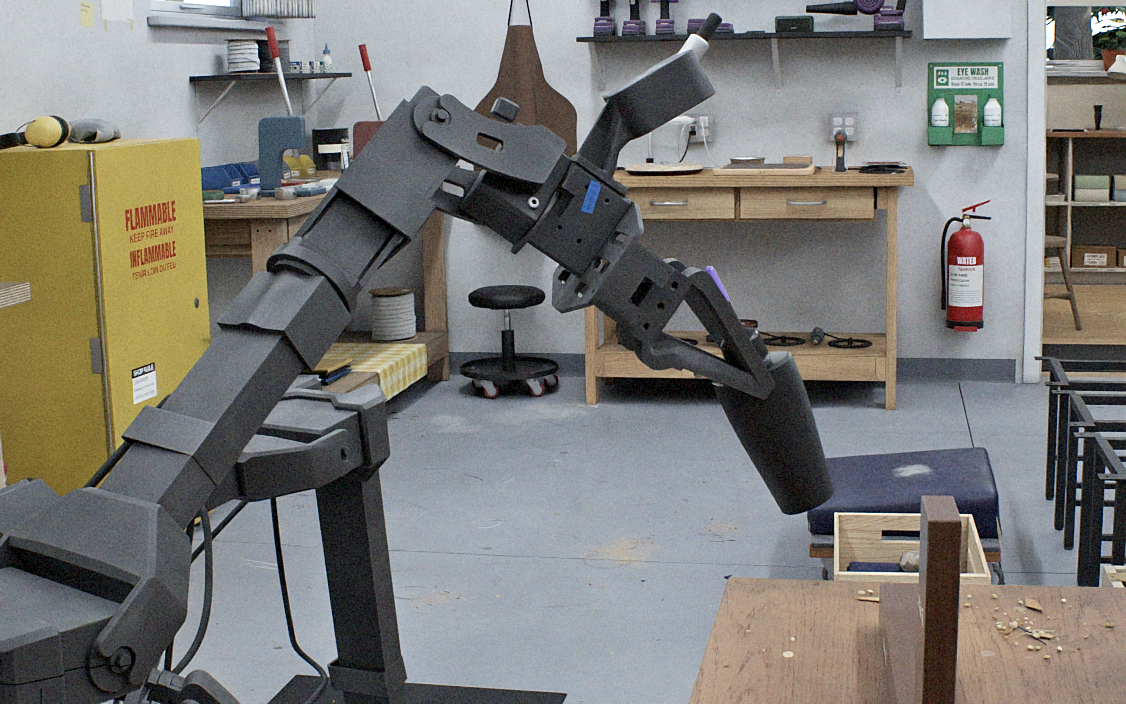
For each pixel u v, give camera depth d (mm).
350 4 6353
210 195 4649
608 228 753
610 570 3882
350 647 1027
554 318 6393
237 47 5385
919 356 6109
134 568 577
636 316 698
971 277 5853
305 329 666
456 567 3934
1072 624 1327
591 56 6010
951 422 5402
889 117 5981
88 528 605
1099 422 3544
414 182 715
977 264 5851
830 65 5996
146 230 3900
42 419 3775
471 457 5086
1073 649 1268
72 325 3713
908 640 1201
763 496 4527
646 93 738
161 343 3992
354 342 6136
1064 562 3814
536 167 740
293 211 4531
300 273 682
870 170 5656
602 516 4366
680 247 6237
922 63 5921
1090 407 5568
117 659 561
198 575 3894
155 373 3959
